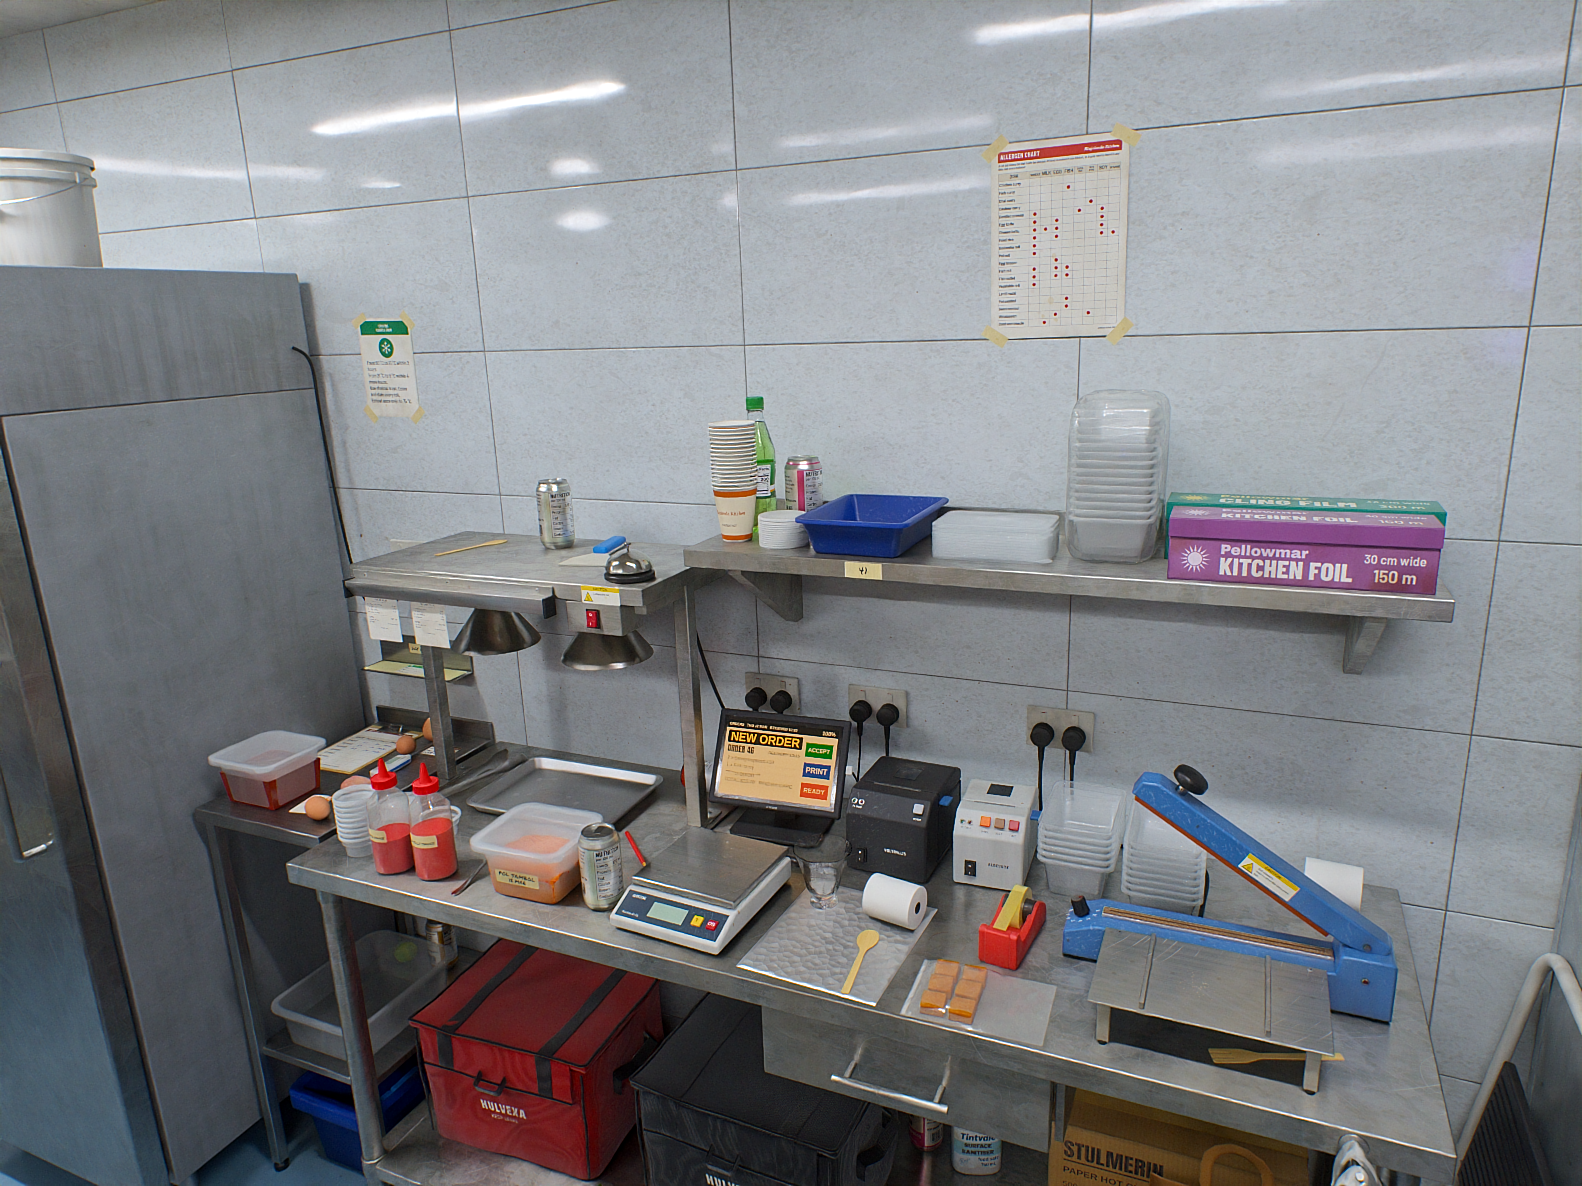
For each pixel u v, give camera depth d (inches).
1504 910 62.82
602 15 72.14
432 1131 82.25
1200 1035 52.29
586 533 83.73
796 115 68.37
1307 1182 63.31
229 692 84.72
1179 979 52.55
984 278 66.04
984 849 65.63
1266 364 60.72
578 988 82.30
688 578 70.63
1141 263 62.12
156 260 96.02
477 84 77.55
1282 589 53.06
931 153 65.47
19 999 81.29
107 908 77.58
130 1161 80.47
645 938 62.18
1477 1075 65.83
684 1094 70.70
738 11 68.24
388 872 70.31
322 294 88.83
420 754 90.39
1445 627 60.30
